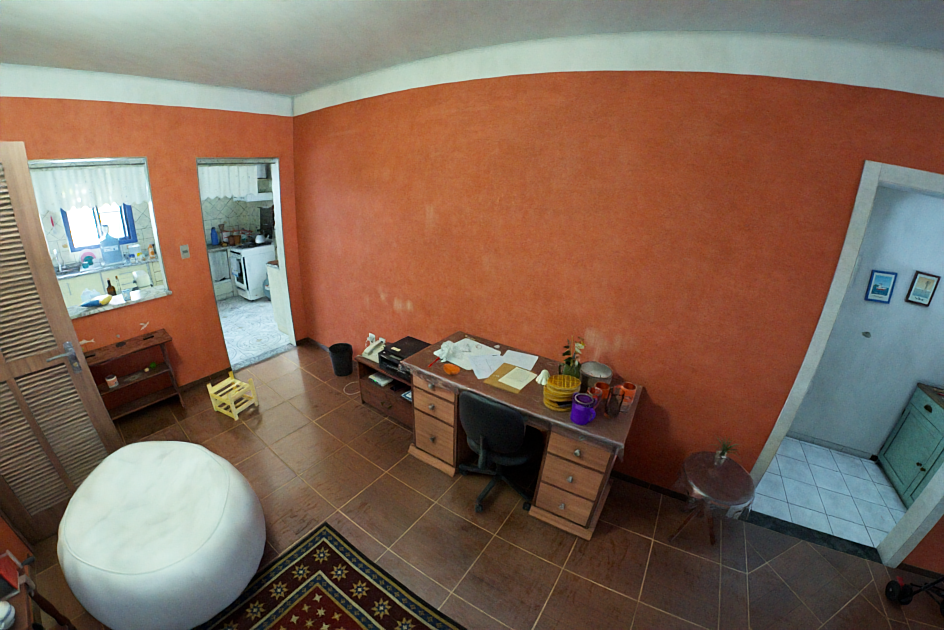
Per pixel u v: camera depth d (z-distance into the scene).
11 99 1.279
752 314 1.573
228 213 5.281
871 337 2.077
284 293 3.641
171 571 1.007
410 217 2.595
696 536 1.771
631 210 1.777
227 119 2.532
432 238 2.540
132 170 2.071
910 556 1.275
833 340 2.254
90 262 3.504
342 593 1.405
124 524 1.080
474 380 1.983
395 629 1.279
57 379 1.268
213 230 4.974
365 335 3.293
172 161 2.256
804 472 2.188
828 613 1.203
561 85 1.755
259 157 2.899
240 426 2.445
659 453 2.059
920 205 1.678
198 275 2.690
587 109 1.728
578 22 1.463
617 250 1.882
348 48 1.901
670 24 1.316
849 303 2.127
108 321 2.102
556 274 2.119
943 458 1.489
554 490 1.855
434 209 2.458
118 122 1.845
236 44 1.644
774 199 1.376
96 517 1.027
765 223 1.430
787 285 1.443
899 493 1.826
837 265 1.284
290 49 1.829
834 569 1.419
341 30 1.628
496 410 1.670
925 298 1.782
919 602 1.111
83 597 0.853
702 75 1.377
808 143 1.222
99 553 0.924
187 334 2.700
